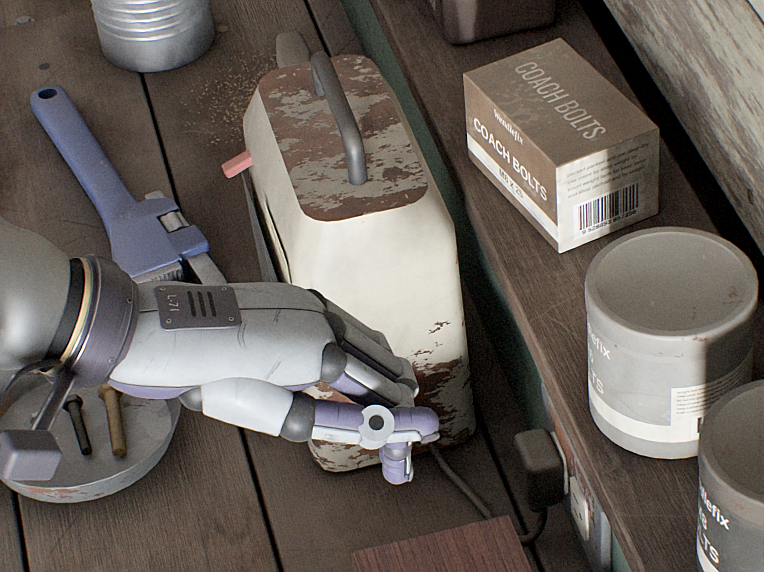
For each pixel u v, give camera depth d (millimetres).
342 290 1228
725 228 1525
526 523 1291
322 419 974
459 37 1437
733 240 1514
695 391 1088
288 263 1235
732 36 1128
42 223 1566
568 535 1279
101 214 1537
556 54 1308
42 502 1339
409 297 1245
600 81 1282
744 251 1504
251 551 1291
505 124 1266
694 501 1099
